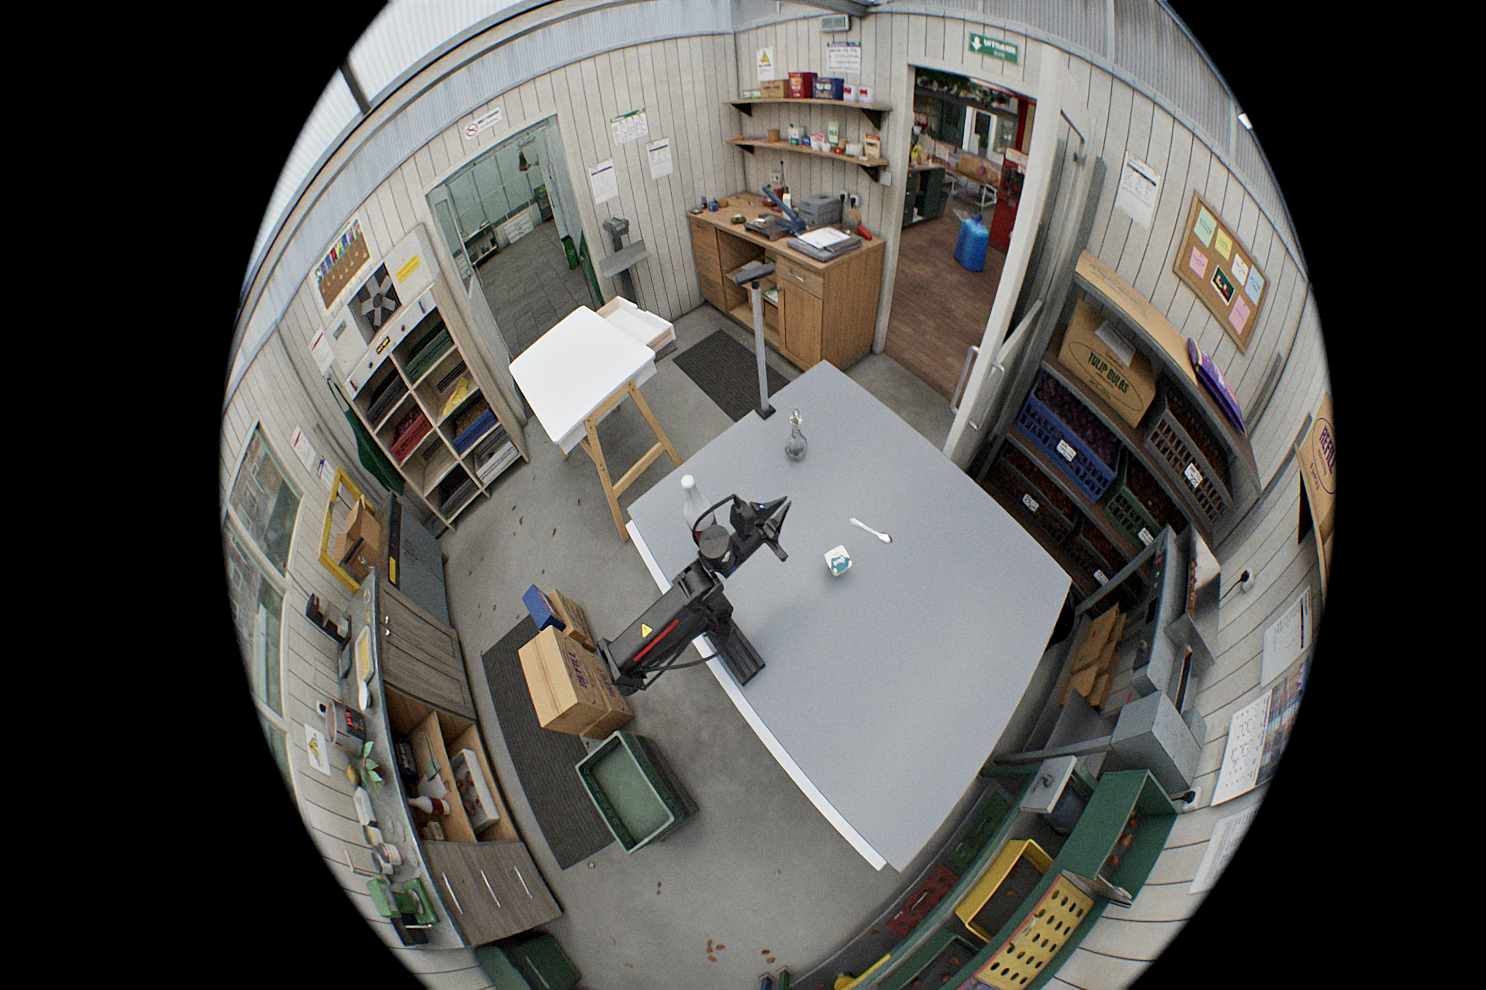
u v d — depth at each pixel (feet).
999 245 14.332
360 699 1.818
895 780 2.296
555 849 3.497
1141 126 1.583
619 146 6.532
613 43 4.563
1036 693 4.701
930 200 14.920
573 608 5.600
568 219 13.569
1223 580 1.834
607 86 5.243
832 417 4.390
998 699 2.527
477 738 4.115
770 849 3.893
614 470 7.812
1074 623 5.232
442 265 4.853
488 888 1.781
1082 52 1.587
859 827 2.109
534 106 4.373
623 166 6.958
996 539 3.386
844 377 4.779
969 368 9.244
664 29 5.015
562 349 5.874
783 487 3.878
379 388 4.369
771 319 9.583
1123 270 3.325
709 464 4.089
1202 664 1.518
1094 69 1.638
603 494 7.467
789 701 2.733
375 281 3.200
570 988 1.611
